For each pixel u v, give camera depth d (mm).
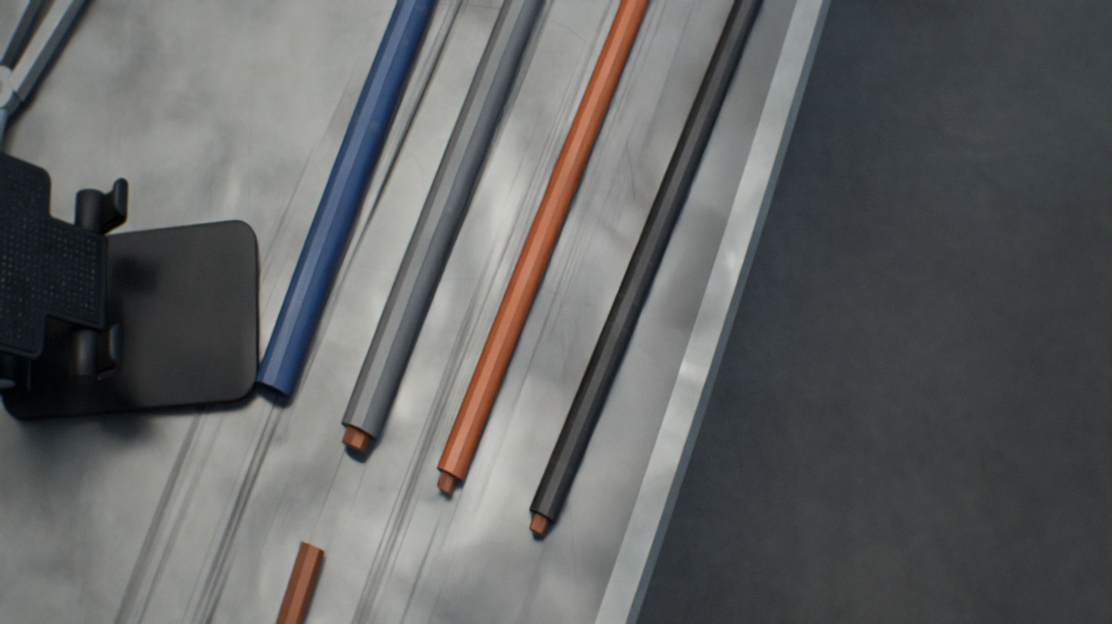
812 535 1371
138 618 460
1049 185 1493
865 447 1399
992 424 1407
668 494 476
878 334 1437
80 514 470
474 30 530
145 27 531
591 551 469
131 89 522
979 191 1489
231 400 476
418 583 465
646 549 470
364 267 500
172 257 492
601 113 509
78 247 438
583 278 499
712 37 530
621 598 464
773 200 1482
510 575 466
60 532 468
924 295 1450
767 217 1476
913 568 1361
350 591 464
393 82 508
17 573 463
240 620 460
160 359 480
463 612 462
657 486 476
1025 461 1395
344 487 475
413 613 462
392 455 479
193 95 521
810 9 535
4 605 459
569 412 475
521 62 526
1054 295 1452
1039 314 1445
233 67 525
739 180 512
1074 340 1436
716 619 1345
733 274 500
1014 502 1381
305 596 455
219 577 465
